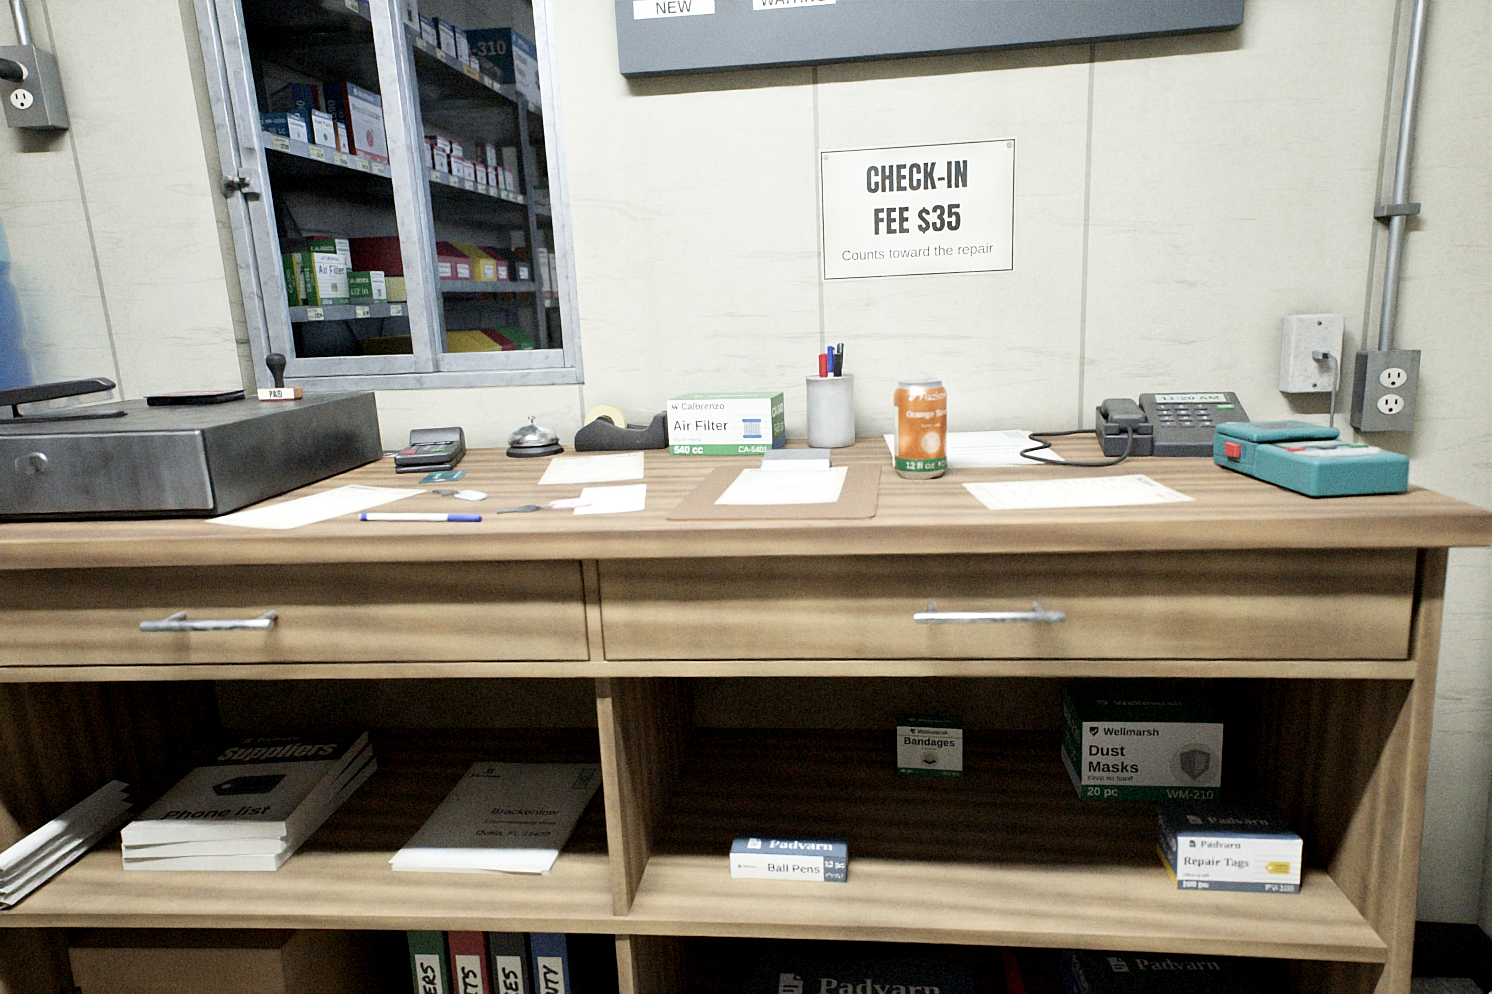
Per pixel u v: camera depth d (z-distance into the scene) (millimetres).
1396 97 1397
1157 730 1355
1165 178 1449
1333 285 1456
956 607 1033
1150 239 1468
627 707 1191
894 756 1536
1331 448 1052
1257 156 1430
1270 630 1004
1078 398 1527
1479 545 939
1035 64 1435
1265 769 1372
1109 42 1419
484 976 1292
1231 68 1410
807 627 1055
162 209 1617
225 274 1632
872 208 1499
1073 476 1181
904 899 1181
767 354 1563
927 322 1527
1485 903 1614
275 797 1371
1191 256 1467
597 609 1078
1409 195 1421
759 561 1045
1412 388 1432
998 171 1469
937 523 988
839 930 1141
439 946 1290
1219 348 1491
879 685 1619
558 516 1092
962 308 1517
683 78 1489
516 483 1304
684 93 1493
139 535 1095
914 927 1131
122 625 1141
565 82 1508
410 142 1623
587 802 1425
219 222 1621
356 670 1125
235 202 1640
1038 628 1028
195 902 1251
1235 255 1461
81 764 1456
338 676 1129
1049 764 1491
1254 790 1397
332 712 1736
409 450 1444
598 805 1430
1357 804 1125
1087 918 1134
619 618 1076
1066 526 975
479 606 1090
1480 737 1574
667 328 1571
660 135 1510
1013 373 1530
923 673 1054
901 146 1476
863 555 1004
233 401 1472
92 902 1266
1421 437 1488
